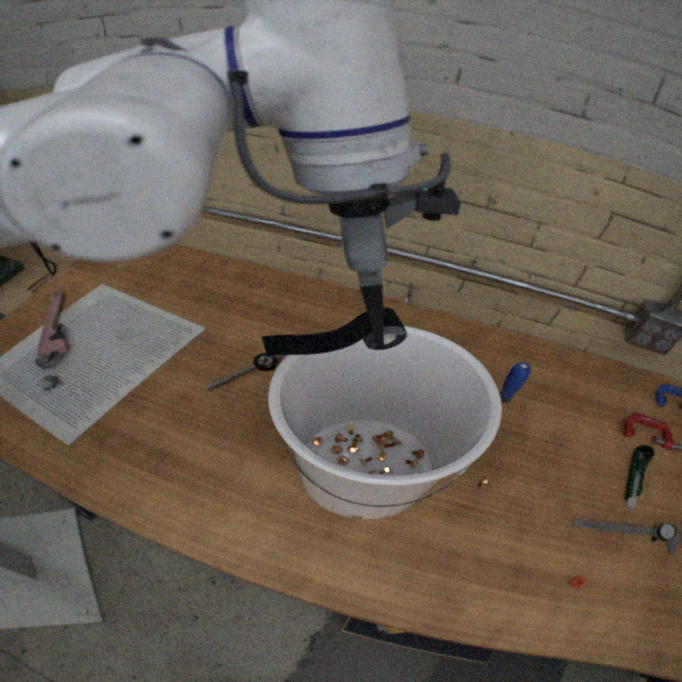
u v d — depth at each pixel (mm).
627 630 554
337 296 1124
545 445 843
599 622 574
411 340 704
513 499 763
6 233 227
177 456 808
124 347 987
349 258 379
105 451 805
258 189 1024
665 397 899
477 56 637
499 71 644
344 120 318
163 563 1432
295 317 1069
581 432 863
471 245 937
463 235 926
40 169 185
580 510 741
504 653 1193
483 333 1052
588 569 654
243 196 1055
